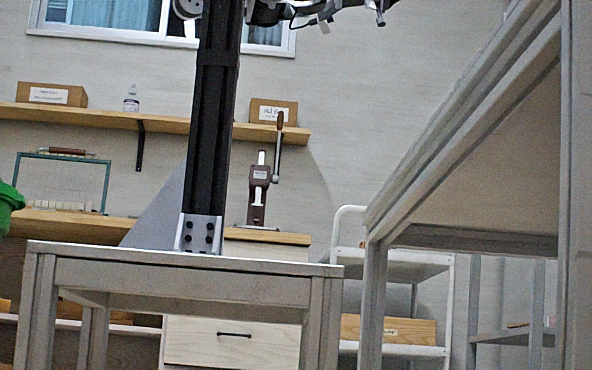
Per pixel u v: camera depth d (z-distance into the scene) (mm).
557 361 757
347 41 4418
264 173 3837
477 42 4470
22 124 4219
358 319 3469
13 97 4240
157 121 4072
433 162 1407
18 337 1210
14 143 4200
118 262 1236
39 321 1215
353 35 4426
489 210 1921
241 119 4305
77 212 3606
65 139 4222
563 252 770
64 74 4279
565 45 808
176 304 1628
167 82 4310
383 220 1912
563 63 811
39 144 4208
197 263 1235
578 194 748
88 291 1468
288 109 4133
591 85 766
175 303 1629
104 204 3877
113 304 1626
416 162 1569
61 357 4012
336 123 4337
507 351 4075
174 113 4285
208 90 1481
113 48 4321
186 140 4266
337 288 1232
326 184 4279
